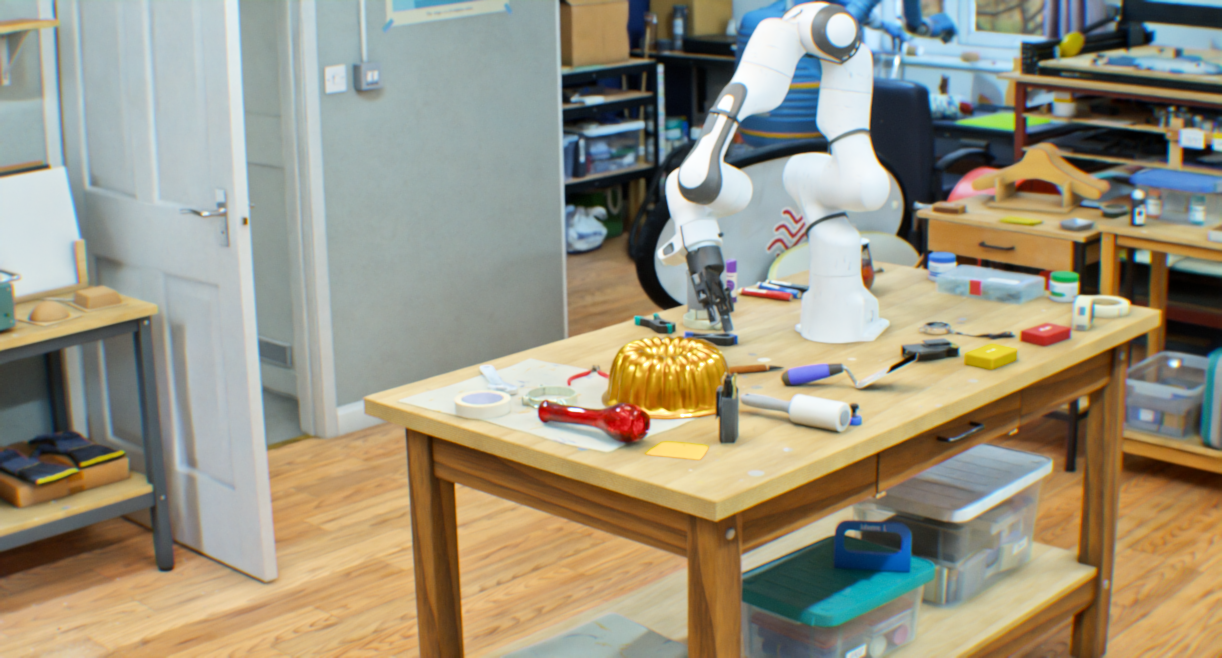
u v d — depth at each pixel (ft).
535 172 21.471
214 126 14.848
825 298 12.429
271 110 20.508
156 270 15.945
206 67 14.778
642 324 13.003
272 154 20.608
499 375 11.852
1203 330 23.142
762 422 10.748
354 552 16.414
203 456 16.001
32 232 15.803
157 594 15.443
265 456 15.455
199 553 16.406
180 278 15.746
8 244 15.618
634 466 10.031
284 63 18.928
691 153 11.852
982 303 13.434
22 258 15.704
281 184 20.634
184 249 15.537
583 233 28.568
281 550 16.476
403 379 20.454
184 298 15.711
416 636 14.571
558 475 10.639
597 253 28.678
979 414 11.688
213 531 16.120
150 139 15.622
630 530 10.298
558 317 22.136
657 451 10.254
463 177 20.647
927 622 12.608
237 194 14.825
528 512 17.370
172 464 16.409
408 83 19.831
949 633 12.404
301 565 16.111
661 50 30.032
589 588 15.500
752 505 9.689
